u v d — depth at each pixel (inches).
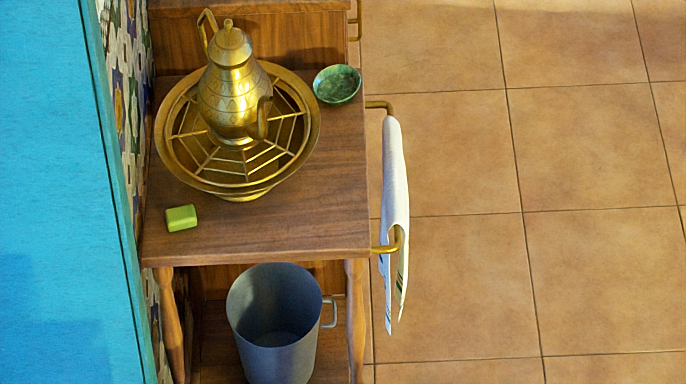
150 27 112.01
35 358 101.95
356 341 107.62
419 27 161.01
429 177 146.56
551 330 133.92
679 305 135.32
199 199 103.99
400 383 130.61
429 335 133.95
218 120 99.06
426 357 132.38
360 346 108.21
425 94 154.19
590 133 149.81
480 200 144.38
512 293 136.79
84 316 99.31
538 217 142.74
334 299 125.77
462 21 161.42
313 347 117.67
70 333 100.38
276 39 113.08
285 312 122.30
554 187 145.19
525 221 142.46
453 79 155.55
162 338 107.61
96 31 85.32
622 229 141.43
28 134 88.65
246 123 99.17
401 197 106.33
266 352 114.51
